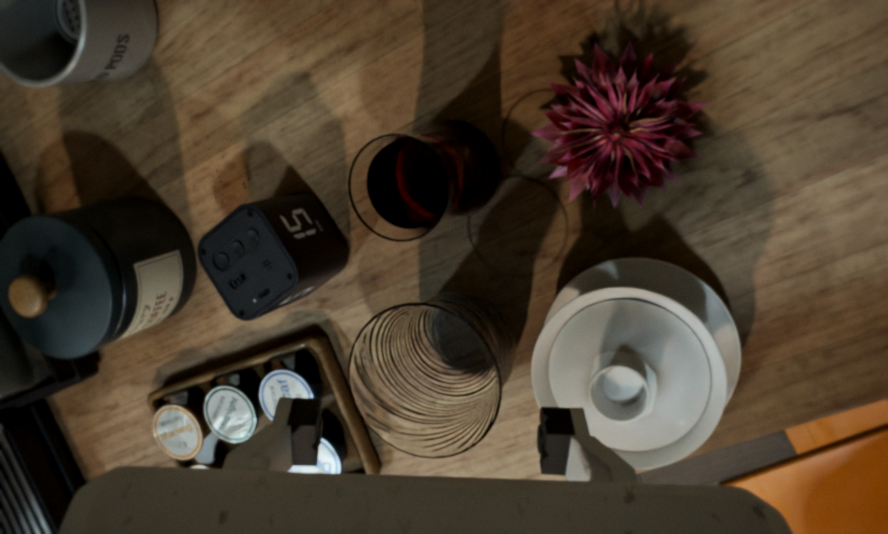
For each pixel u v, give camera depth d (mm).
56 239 530
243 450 268
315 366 587
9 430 653
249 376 608
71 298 536
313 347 571
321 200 561
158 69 581
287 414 286
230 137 574
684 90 468
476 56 504
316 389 576
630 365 434
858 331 466
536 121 500
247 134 569
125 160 608
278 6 540
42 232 533
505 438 555
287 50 545
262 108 561
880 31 430
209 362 624
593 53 480
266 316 597
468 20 501
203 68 569
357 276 565
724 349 478
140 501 236
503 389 547
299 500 239
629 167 468
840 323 468
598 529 235
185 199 598
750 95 457
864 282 459
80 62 519
